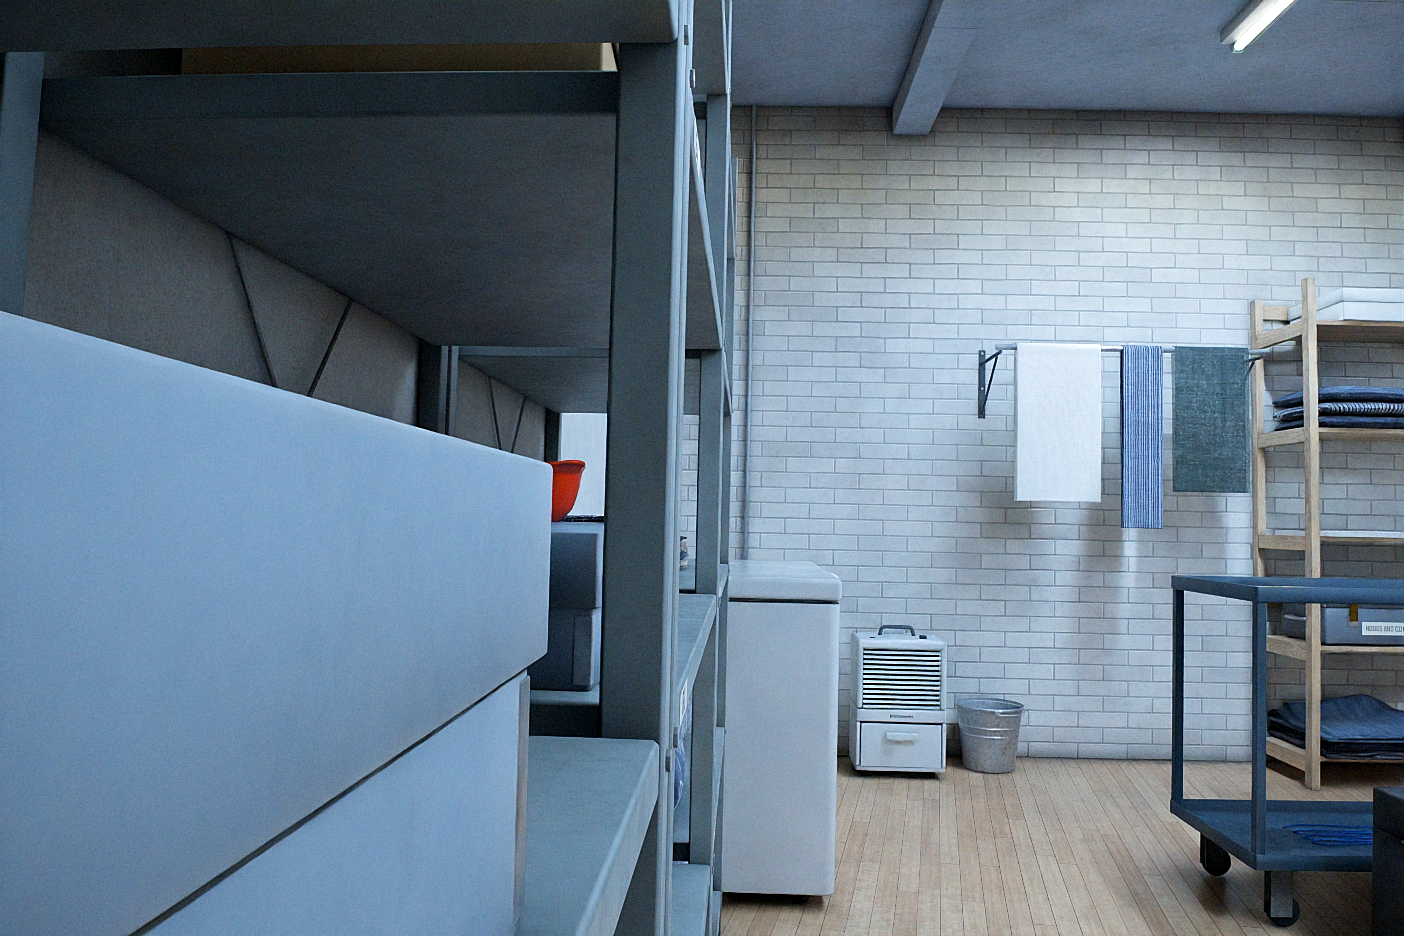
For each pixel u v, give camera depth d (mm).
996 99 4249
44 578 74
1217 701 4145
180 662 92
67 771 76
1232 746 4131
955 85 4125
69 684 77
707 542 1434
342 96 612
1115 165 4303
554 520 1286
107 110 619
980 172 4327
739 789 2499
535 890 288
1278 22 3497
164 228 818
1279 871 2395
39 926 73
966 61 3903
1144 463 3885
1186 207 4278
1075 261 4285
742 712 2510
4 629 70
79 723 78
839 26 3653
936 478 4255
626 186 509
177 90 617
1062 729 4167
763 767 2500
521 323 1281
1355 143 4262
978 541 4230
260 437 107
